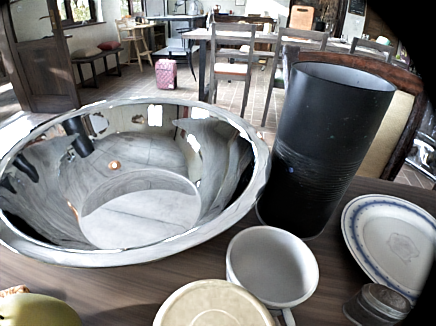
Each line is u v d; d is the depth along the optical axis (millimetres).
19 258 269
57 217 294
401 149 565
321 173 218
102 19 3461
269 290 232
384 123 562
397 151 575
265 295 228
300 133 211
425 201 338
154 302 232
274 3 4811
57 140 339
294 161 230
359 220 289
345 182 227
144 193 362
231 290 126
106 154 398
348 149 196
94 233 301
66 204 323
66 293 237
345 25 4617
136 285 247
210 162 366
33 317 145
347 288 236
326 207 248
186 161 398
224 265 265
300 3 7905
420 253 252
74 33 2978
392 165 591
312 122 197
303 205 250
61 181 336
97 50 3067
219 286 128
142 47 4335
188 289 126
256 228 229
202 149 380
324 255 271
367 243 272
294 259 225
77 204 338
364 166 630
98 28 3429
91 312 222
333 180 221
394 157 584
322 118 189
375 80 207
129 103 390
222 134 344
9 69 2368
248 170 260
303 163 223
